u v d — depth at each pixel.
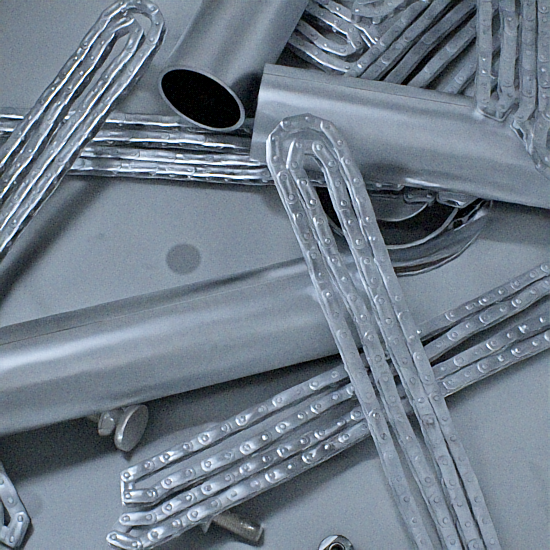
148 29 0.569
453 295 0.512
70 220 0.527
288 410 0.490
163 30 0.521
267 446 0.467
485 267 0.517
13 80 0.557
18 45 0.565
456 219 0.525
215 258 0.519
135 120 0.538
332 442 0.465
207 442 0.461
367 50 0.564
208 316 0.457
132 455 0.482
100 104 0.510
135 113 0.549
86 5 0.575
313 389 0.475
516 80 0.550
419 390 0.458
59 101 0.514
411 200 0.524
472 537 0.450
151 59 0.518
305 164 0.499
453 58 0.562
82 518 0.472
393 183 0.507
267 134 0.489
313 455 0.462
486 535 0.451
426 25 0.558
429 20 0.559
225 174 0.525
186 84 0.532
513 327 0.496
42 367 0.443
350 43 0.559
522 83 0.494
